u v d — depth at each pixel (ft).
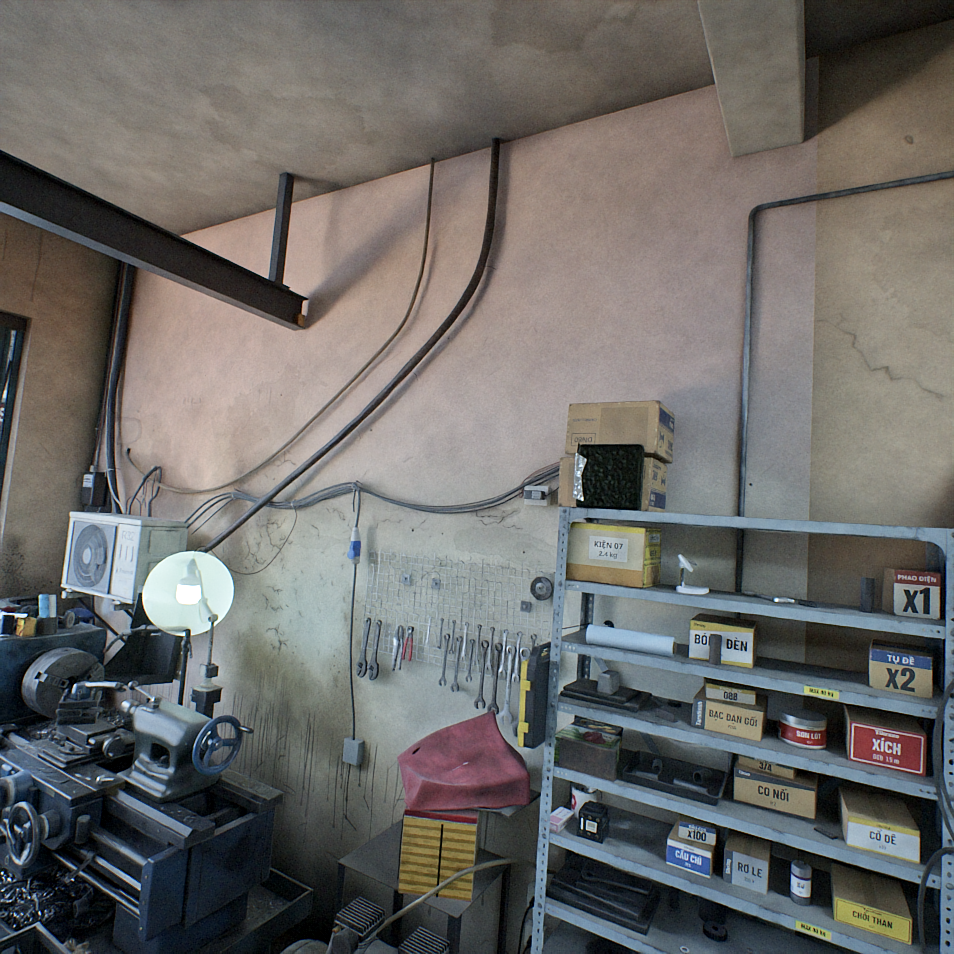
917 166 5.783
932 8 5.665
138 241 7.432
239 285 8.749
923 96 5.819
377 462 8.754
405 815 6.194
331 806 8.481
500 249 8.095
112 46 6.963
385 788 8.060
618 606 6.769
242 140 8.630
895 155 5.887
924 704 4.479
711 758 6.119
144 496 11.239
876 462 5.691
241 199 10.328
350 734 8.453
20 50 7.120
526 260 7.872
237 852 5.862
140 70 7.333
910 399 5.610
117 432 12.294
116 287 12.811
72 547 10.389
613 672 6.031
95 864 6.134
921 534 4.595
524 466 7.554
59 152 9.259
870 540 5.646
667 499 6.630
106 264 12.764
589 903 5.653
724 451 6.387
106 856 6.056
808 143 6.302
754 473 6.216
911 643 5.402
